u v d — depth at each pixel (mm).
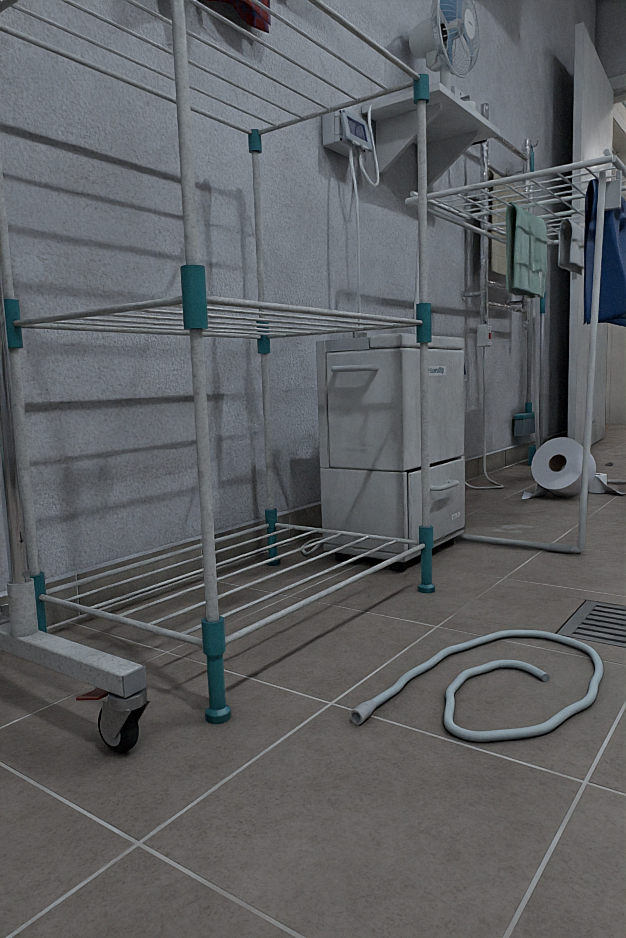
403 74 2141
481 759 745
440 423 1557
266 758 761
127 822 658
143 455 1367
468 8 2011
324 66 1797
